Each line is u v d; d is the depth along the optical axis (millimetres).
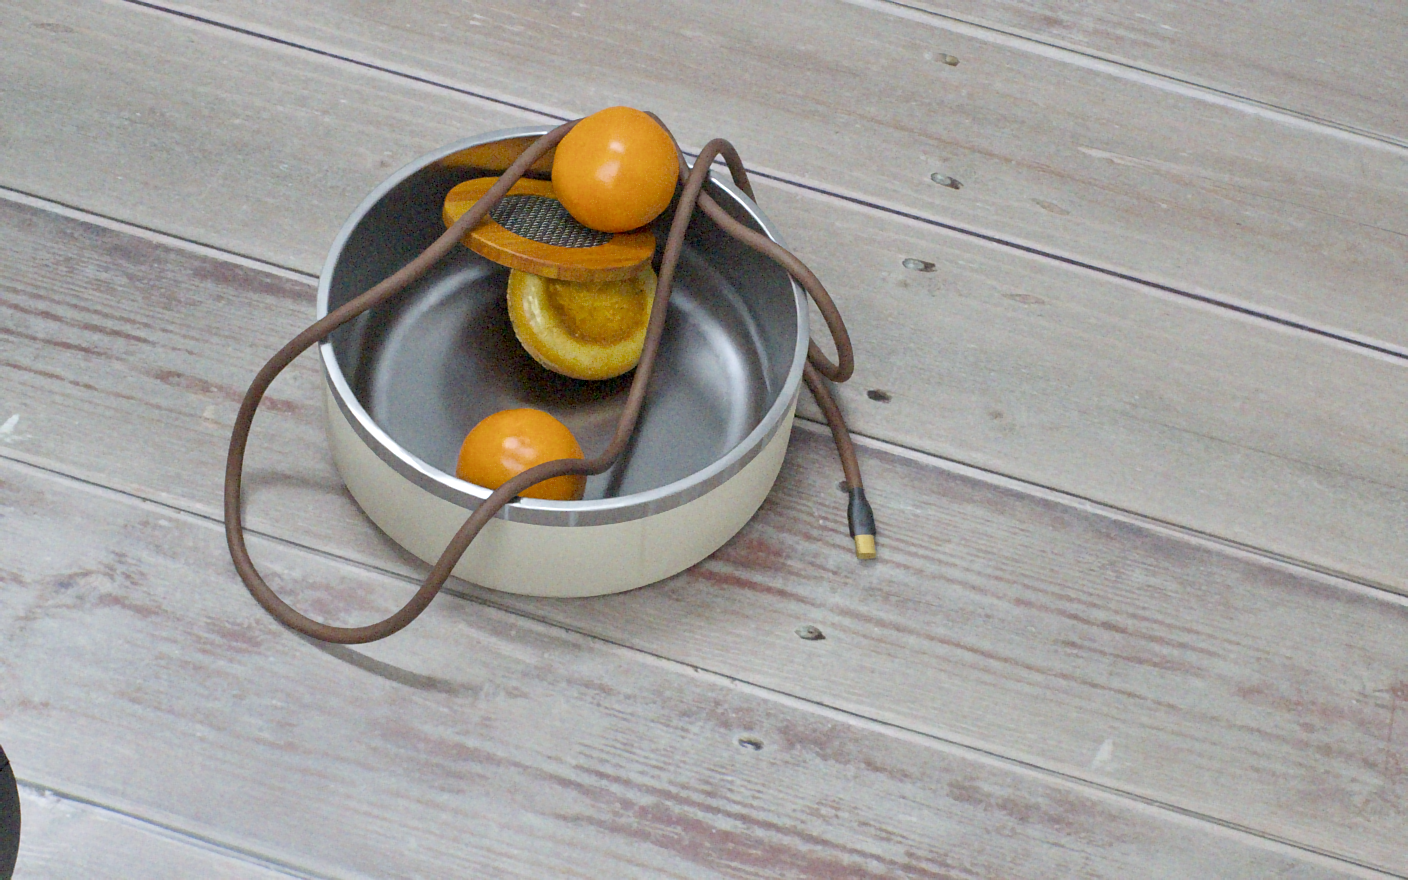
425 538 1137
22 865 1060
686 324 1246
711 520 1142
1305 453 1247
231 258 1257
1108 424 1246
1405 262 1326
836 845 1101
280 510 1174
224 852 1072
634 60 1359
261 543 1163
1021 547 1200
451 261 1250
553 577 1135
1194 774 1137
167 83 1320
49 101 1306
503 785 1103
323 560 1161
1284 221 1335
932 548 1195
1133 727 1148
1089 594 1188
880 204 1316
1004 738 1139
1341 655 1180
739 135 1335
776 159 1327
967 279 1292
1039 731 1143
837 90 1360
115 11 1347
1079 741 1141
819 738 1130
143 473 1179
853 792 1116
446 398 1207
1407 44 1422
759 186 1315
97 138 1294
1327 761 1147
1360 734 1156
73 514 1163
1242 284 1307
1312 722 1158
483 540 1118
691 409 1216
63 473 1175
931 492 1213
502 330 1233
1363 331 1296
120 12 1347
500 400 1209
